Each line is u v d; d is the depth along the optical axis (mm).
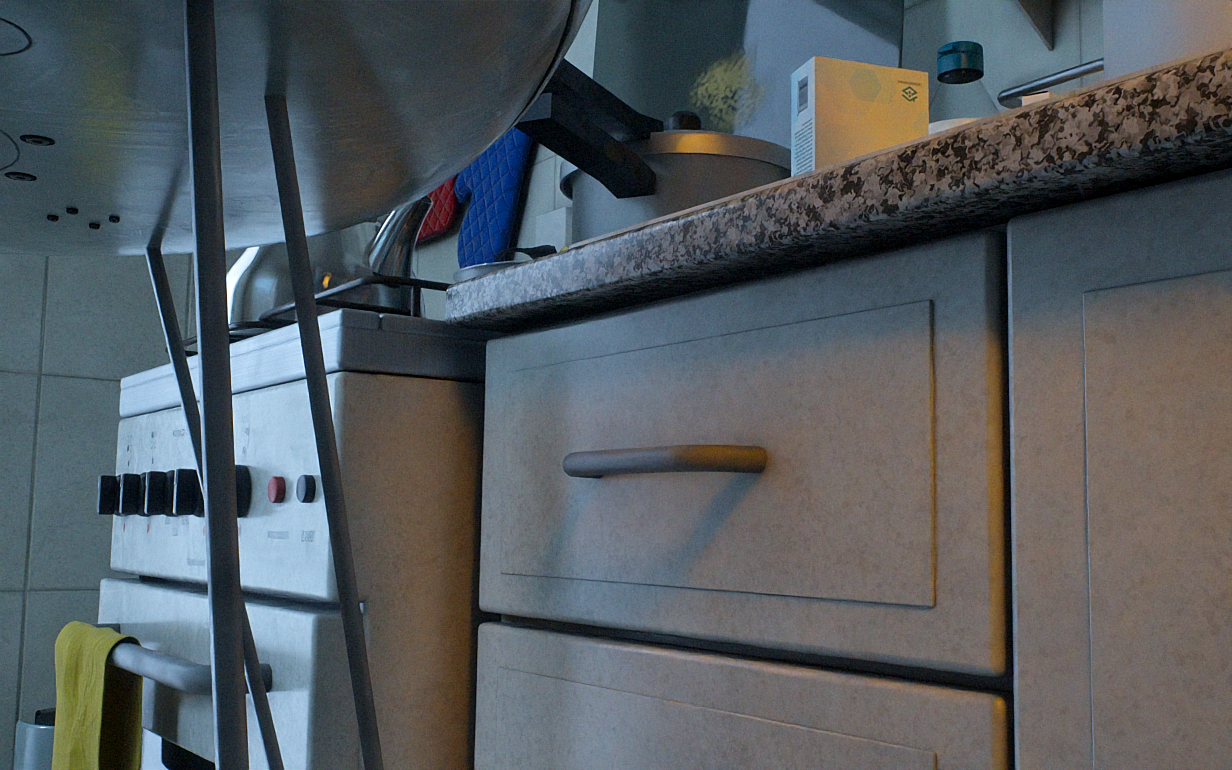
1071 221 458
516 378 765
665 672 629
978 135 465
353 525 766
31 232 492
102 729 984
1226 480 403
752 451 577
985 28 1118
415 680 783
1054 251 463
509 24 328
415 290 825
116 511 1114
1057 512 454
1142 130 410
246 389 906
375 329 785
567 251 688
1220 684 400
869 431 529
